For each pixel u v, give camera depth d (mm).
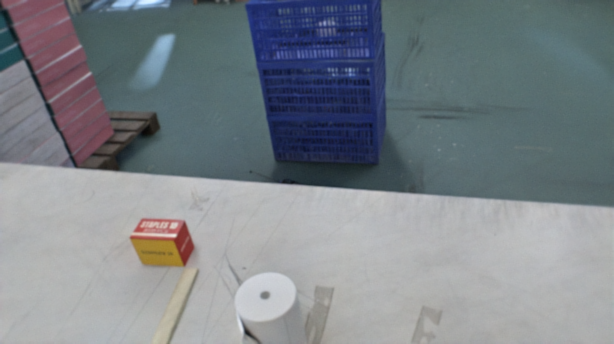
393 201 1116
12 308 962
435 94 3089
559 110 2743
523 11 4320
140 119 3029
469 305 843
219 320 883
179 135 3035
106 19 6000
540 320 795
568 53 3416
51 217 1224
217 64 4029
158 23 5444
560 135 2522
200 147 2872
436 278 906
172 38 4853
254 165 2632
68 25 2453
